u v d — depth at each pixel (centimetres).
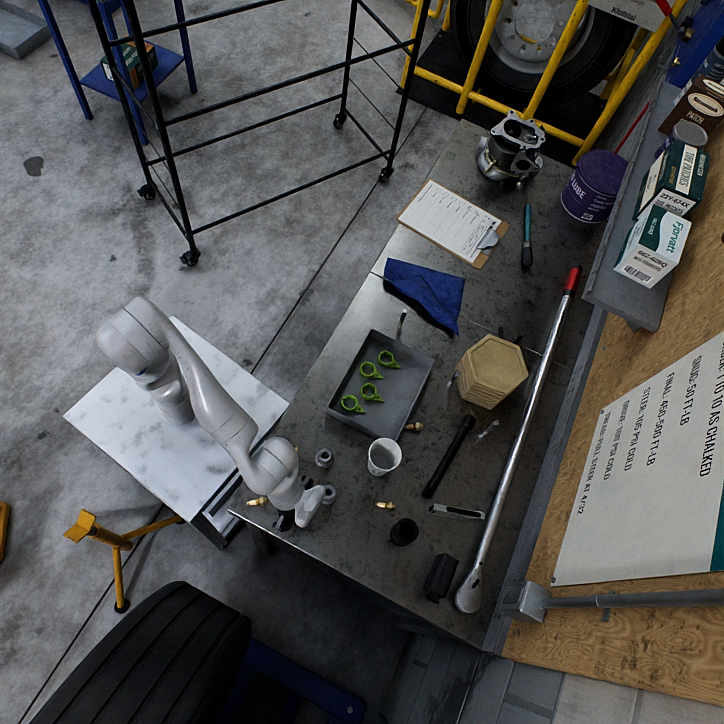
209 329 240.2
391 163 280.4
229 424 84.7
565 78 301.3
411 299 151.9
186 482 139.3
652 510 78.7
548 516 116.7
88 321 234.6
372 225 277.7
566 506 110.0
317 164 291.3
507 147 164.4
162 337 79.8
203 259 255.8
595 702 74.2
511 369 132.8
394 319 148.3
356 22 349.3
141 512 203.4
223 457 143.3
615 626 74.2
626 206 121.8
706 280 98.3
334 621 195.5
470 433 136.4
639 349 112.8
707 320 90.8
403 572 119.9
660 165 117.5
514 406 141.3
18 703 173.7
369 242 272.7
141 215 262.4
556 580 97.7
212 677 102.4
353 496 125.8
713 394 78.0
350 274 262.7
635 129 246.7
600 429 111.6
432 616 116.7
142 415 145.4
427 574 120.3
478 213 168.6
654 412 92.6
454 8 299.2
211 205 270.3
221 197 273.3
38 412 214.8
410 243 160.6
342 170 262.5
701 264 103.7
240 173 281.8
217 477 140.8
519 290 158.0
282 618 193.8
